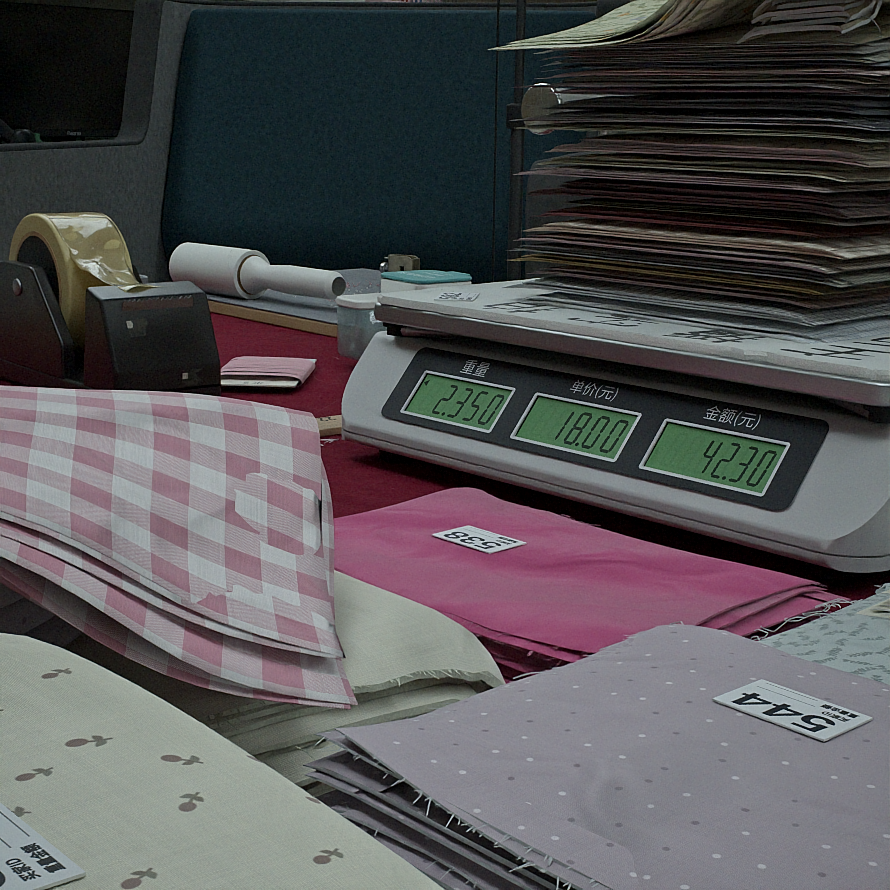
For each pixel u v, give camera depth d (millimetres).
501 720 399
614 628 538
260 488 470
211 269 1471
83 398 481
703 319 755
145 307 977
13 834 240
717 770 366
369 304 1144
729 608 561
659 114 769
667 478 703
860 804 350
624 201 801
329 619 432
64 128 3911
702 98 754
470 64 3176
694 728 390
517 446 770
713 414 710
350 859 241
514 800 353
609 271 817
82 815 249
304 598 435
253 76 3268
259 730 431
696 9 724
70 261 1025
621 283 814
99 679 305
